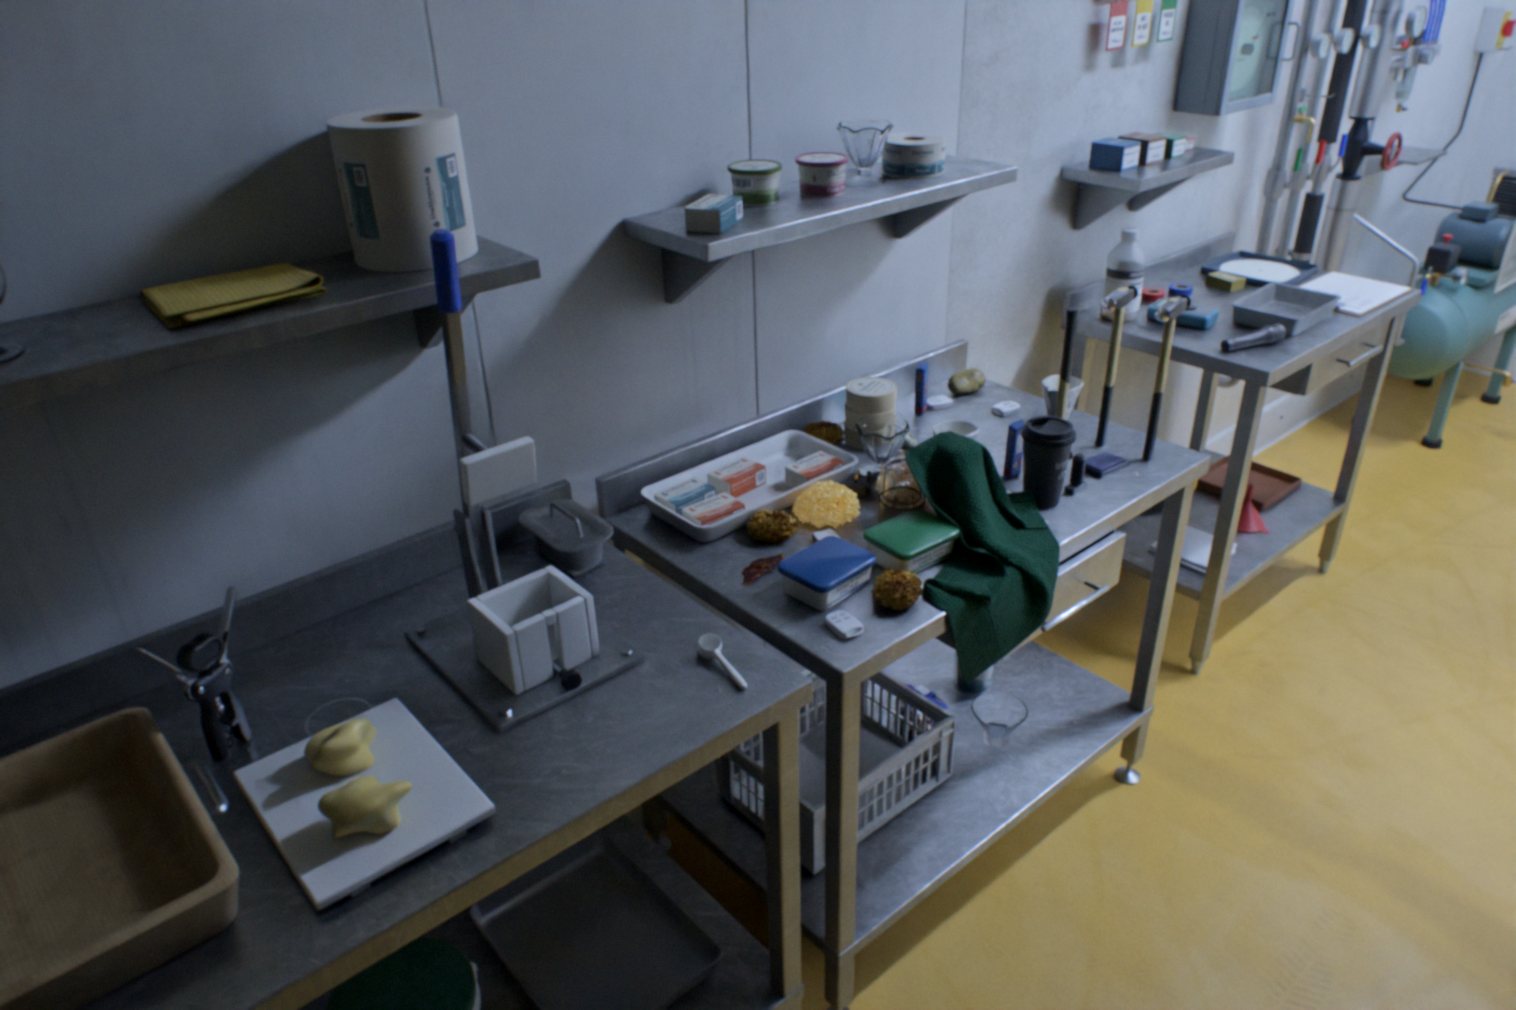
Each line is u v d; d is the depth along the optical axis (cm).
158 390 148.1
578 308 188.3
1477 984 206.6
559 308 185.7
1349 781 254.8
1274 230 356.1
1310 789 252.9
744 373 220.1
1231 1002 204.6
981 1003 205.8
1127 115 277.4
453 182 147.0
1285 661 295.5
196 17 135.7
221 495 158.9
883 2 209.7
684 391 211.1
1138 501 201.9
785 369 227.5
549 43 167.7
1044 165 261.7
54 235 134.0
